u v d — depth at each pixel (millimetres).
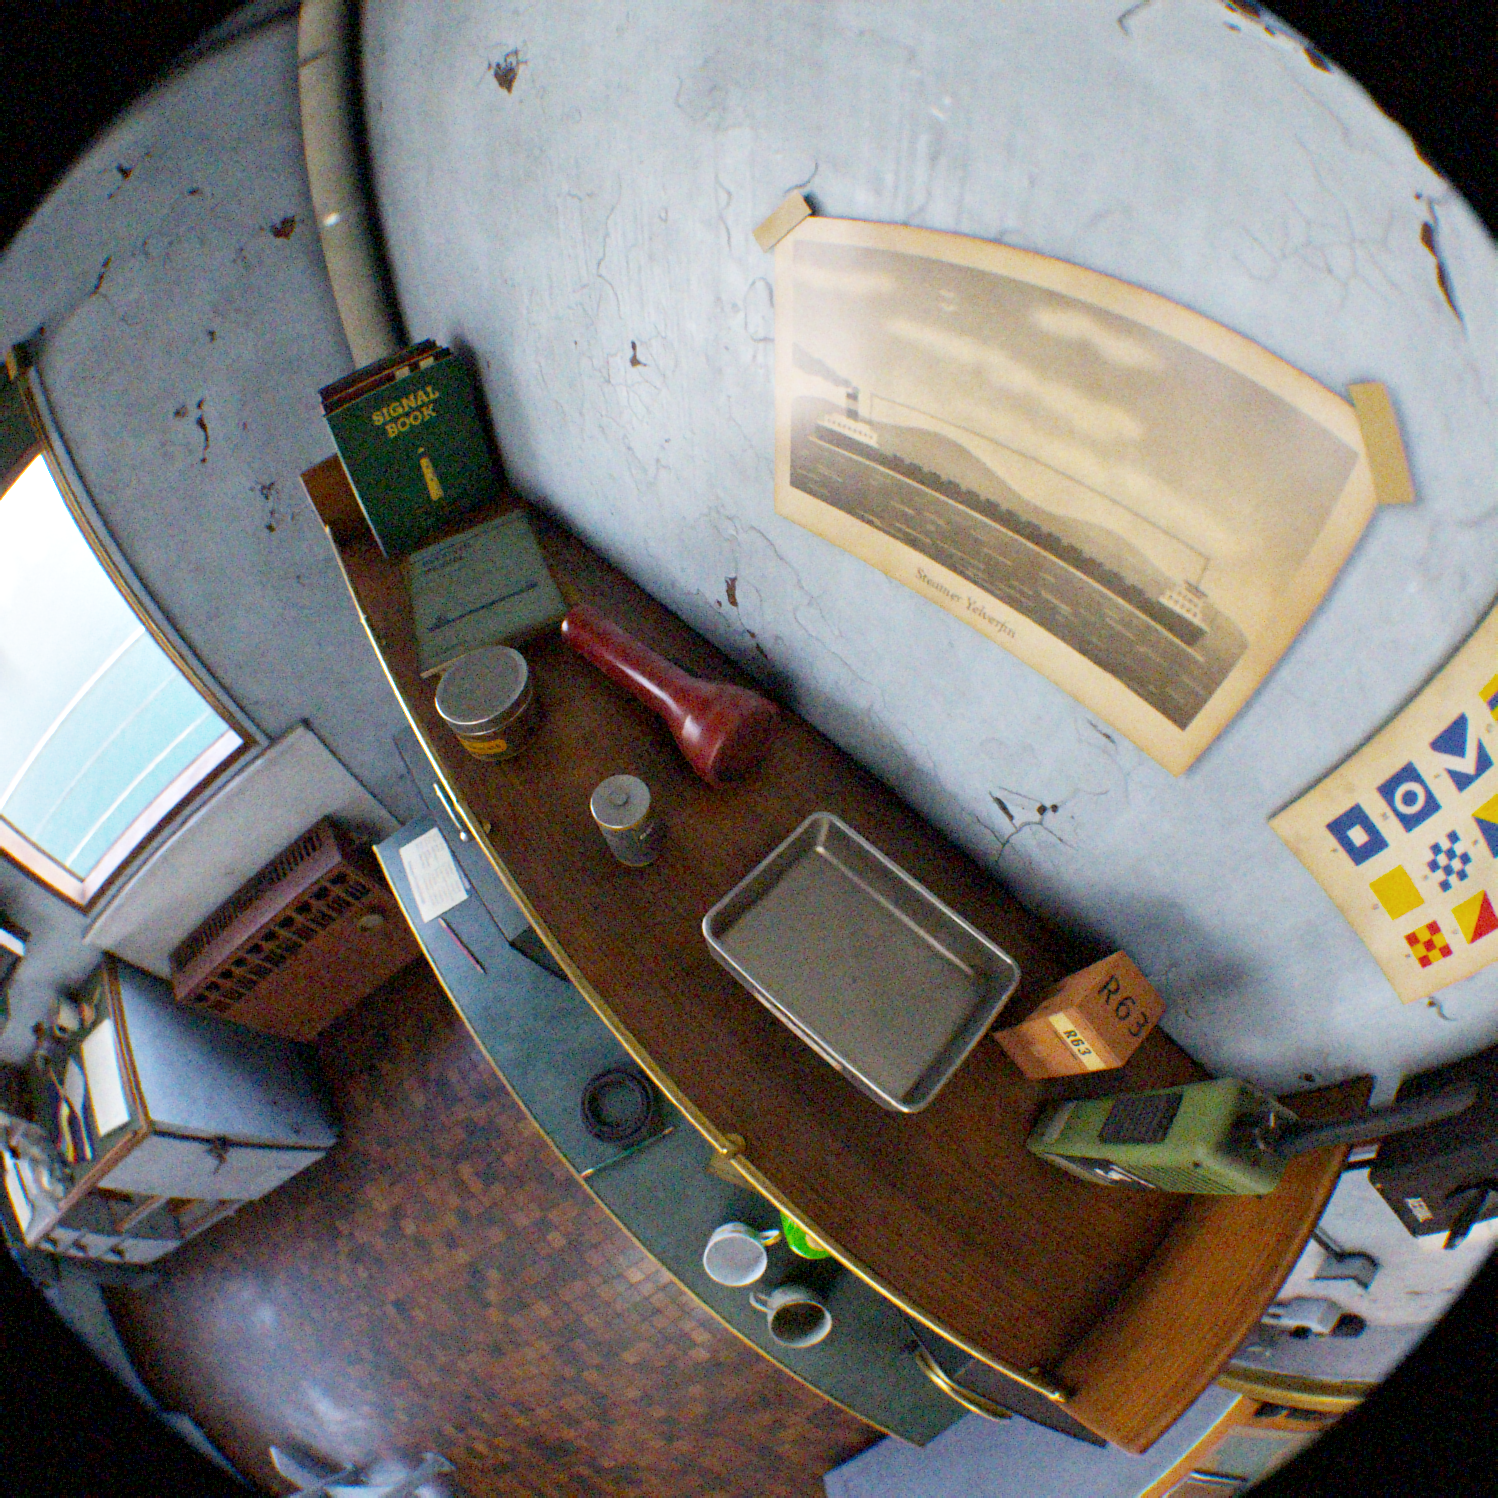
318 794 1064
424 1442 474
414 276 460
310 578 796
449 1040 1464
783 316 199
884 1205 226
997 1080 263
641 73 127
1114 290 102
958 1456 441
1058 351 131
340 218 372
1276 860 161
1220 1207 162
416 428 468
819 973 301
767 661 403
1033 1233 204
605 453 397
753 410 257
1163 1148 132
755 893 315
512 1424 646
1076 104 61
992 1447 420
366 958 1302
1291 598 114
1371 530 80
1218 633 143
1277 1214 117
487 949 837
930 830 356
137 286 210
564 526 555
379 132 275
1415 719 86
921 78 81
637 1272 1083
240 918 937
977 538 206
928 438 193
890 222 138
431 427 480
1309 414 78
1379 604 88
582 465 438
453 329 469
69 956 547
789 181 147
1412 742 89
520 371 416
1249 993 197
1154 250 85
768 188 155
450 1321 883
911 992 293
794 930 316
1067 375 134
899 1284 196
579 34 110
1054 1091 255
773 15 77
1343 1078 145
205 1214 778
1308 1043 166
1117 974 204
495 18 101
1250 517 113
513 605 448
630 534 448
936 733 305
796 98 111
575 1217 1175
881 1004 289
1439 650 72
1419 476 57
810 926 317
